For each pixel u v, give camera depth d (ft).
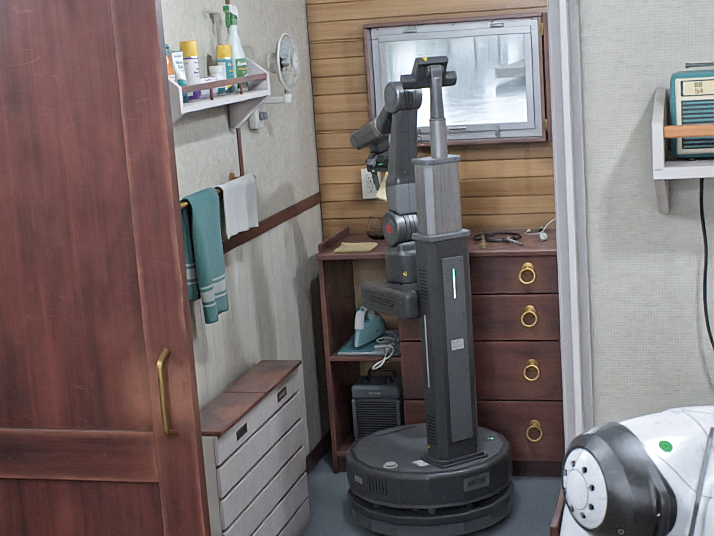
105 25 7.523
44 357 8.054
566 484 3.661
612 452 3.536
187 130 12.442
